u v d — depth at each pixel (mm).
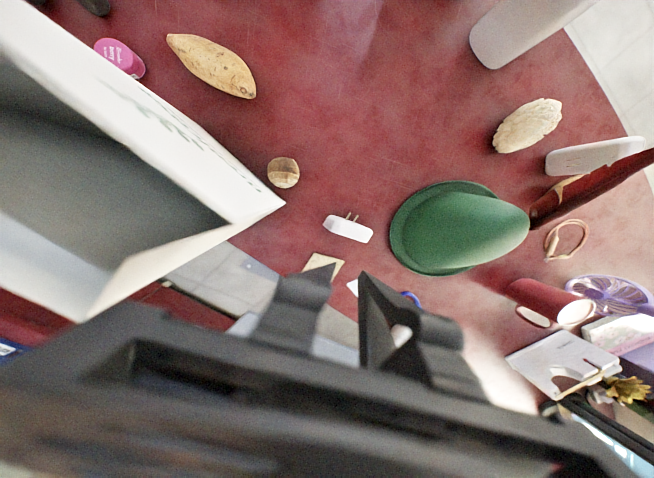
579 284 451
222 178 113
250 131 279
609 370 451
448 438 52
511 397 610
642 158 175
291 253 350
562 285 471
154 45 236
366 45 263
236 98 264
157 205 174
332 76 270
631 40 1221
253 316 382
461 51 280
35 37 70
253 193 151
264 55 252
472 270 418
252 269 1389
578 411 539
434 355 65
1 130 115
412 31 265
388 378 56
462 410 50
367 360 90
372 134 301
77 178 130
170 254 103
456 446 52
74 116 161
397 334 395
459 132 318
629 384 458
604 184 195
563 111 329
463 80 293
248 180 190
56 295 76
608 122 346
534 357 503
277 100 271
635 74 1296
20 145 117
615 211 416
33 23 81
